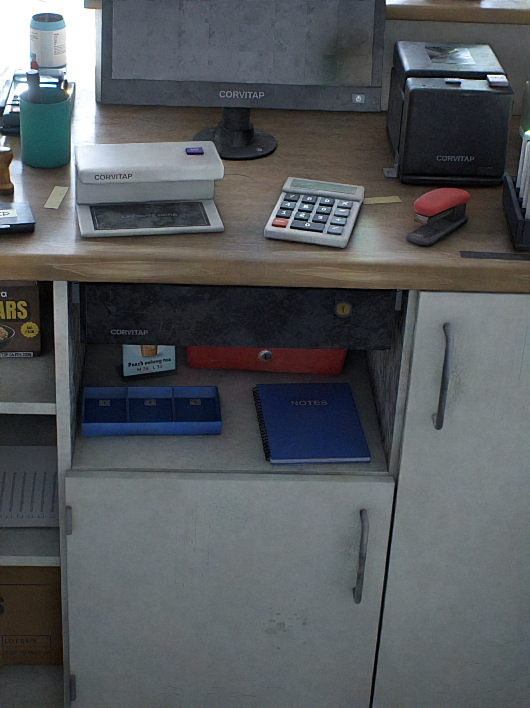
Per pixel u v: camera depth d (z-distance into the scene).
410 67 2.039
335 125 2.245
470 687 2.230
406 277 1.859
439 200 1.887
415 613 2.152
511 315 1.904
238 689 2.214
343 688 2.221
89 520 2.044
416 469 2.022
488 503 2.056
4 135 2.149
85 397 2.168
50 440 2.359
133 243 1.862
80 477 2.008
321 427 2.117
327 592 2.125
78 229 1.890
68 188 1.998
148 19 1.918
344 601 2.135
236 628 2.153
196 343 1.917
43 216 1.918
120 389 2.167
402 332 1.951
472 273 1.860
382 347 1.930
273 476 2.032
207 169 1.870
